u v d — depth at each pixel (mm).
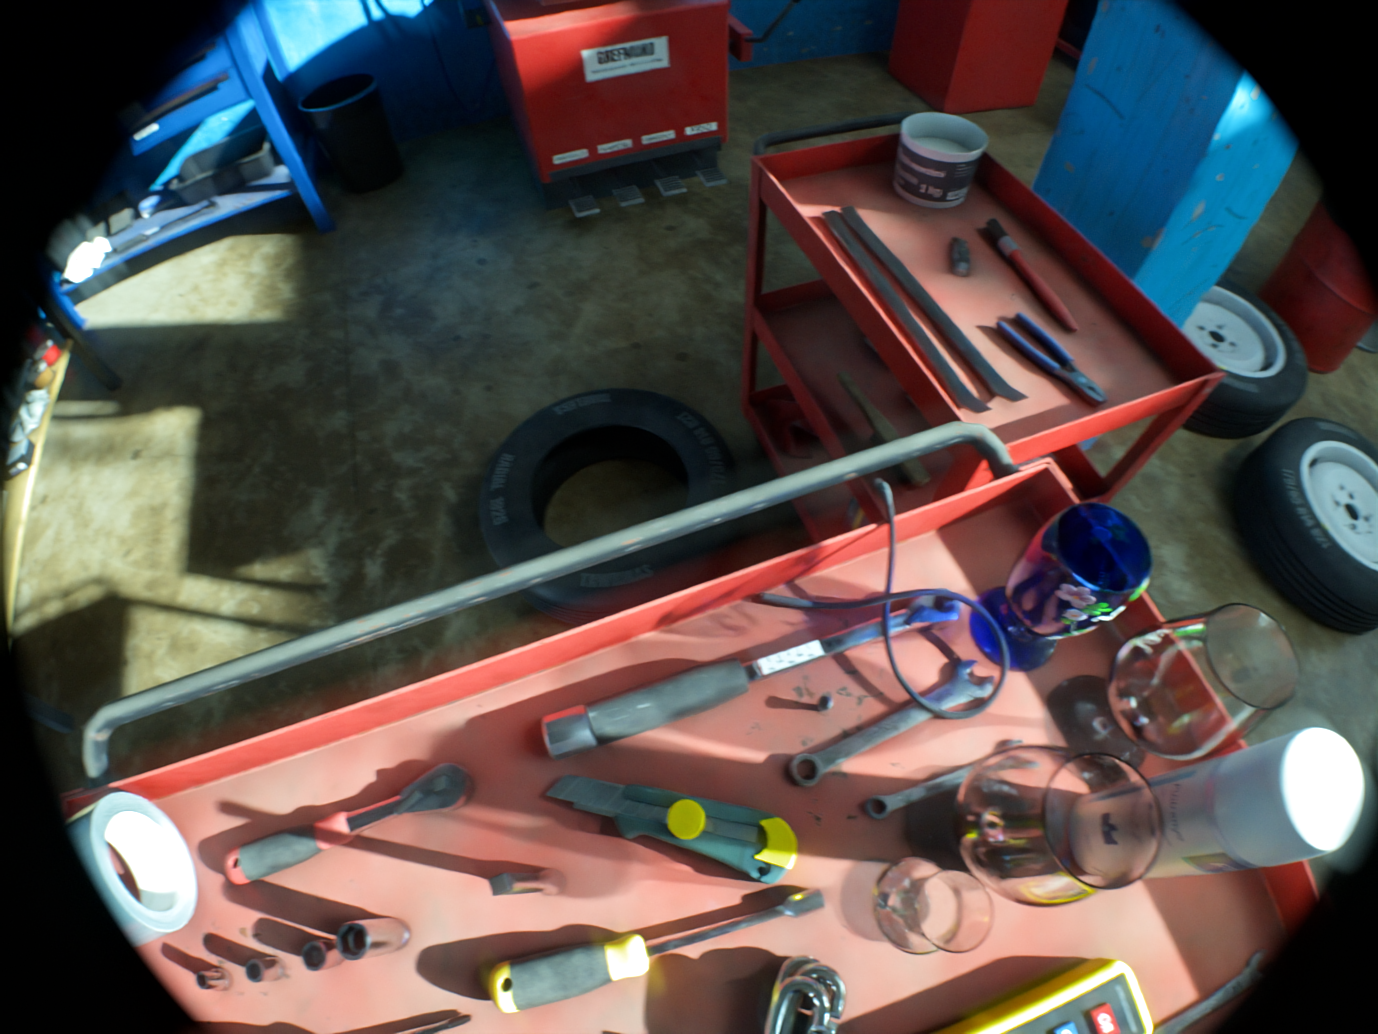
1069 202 1055
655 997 386
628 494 1528
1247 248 2059
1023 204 946
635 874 425
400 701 453
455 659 1322
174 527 1503
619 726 447
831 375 1173
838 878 422
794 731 473
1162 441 846
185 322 1920
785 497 528
